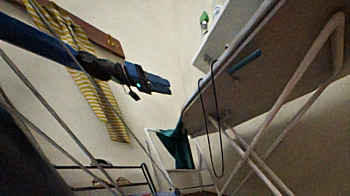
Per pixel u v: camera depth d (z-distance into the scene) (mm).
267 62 325
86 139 781
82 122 753
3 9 526
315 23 241
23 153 248
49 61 629
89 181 837
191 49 887
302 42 277
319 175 585
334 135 495
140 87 426
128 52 820
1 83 559
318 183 601
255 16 238
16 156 236
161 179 1181
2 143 222
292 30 252
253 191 952
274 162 732
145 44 870
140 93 915
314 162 581
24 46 297
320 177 585
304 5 214
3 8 526
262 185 864
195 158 1397
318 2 211
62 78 667
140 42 850
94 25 699
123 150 925
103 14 712
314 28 250
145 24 846
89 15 680
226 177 1147
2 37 282
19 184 232
